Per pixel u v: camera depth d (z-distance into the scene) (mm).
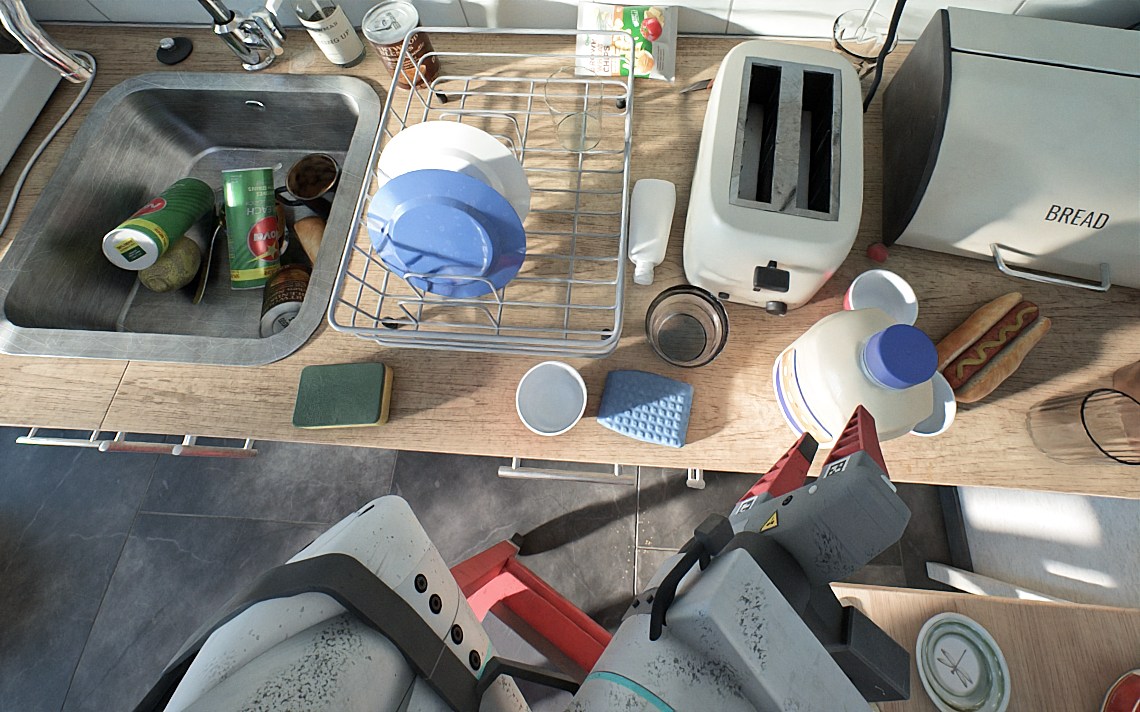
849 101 620
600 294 726
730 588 259
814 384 505
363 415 640
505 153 655
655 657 262
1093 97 627
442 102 864
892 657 323
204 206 946
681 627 263
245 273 862
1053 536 1024
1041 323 647
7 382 703
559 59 900
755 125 692
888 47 514
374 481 1439
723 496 1396
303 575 261
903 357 417
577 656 1094
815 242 549
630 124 693
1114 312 692
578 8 865
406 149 658
